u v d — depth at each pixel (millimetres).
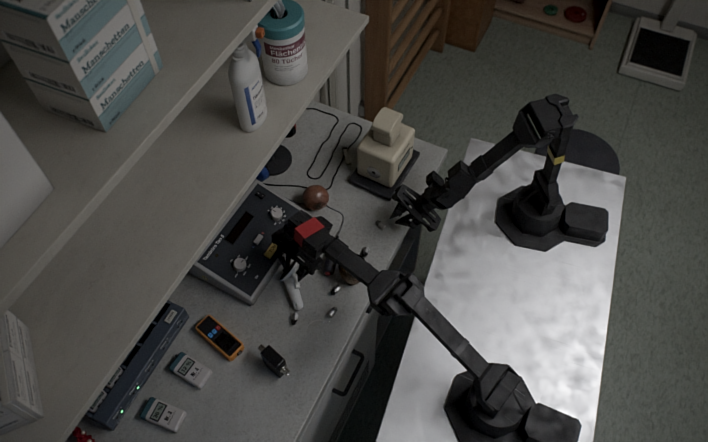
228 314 1565
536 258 1614
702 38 3475
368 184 1765
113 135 922
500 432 1315
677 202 2853
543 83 3284
